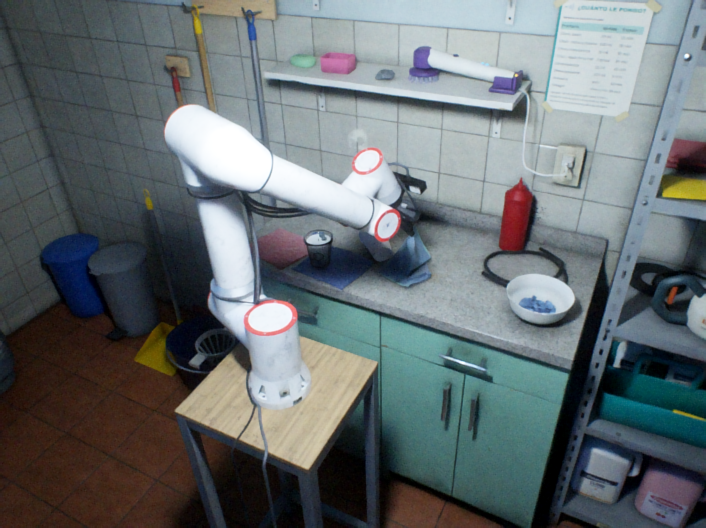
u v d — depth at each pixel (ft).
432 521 6.513
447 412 5.698
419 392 5.740
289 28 6.075
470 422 5.400
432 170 6.151
